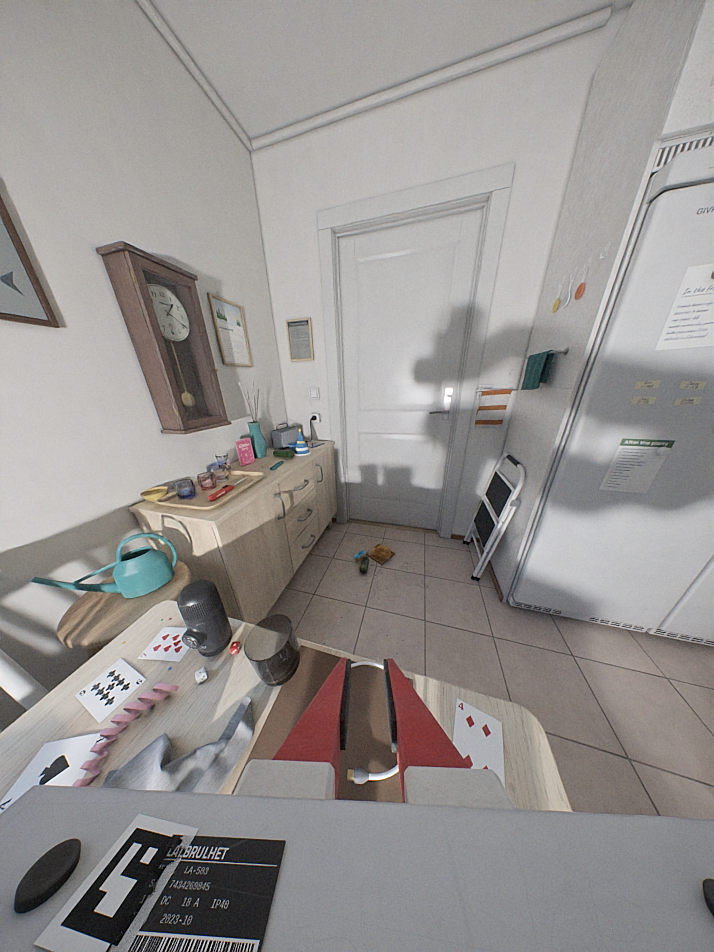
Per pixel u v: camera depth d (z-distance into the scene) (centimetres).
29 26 60.1
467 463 165.3
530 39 92.3
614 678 99.7
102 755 32.5
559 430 94.9
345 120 116.9
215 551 85.7
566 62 93.6
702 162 58.4
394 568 162.4
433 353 151.7
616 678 99.7
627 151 72.3
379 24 88.2
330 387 170.3
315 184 129.6
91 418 77.8
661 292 68.5
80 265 72.4
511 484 136.9
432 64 99.7
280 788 5.4
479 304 129.1
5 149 58.3
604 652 109.2
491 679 100.6
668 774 75.4
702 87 57.5
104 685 40.2
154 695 36.6
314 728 7.2
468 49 95.5
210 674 41.4
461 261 130.6
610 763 77.9
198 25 87.1
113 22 74.8
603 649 110.4
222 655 44.3
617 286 74.6
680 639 110.2
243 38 90.7
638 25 72.4
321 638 118.9
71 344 72.0
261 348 154.8
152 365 88.0
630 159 70.9
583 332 85.3
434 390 160.1
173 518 83.3
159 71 87.6
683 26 58.1
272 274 153.1
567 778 75.2
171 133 93.2
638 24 72.5
